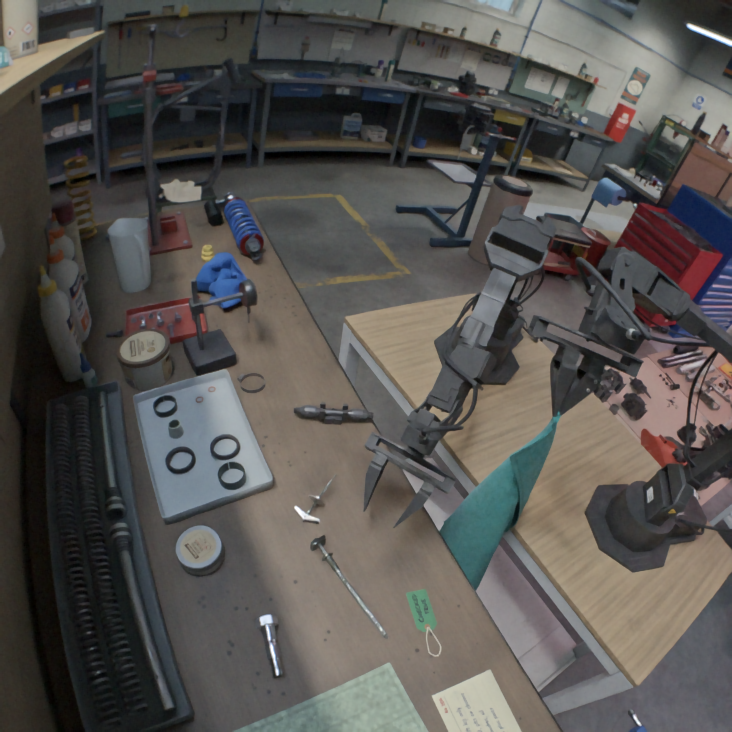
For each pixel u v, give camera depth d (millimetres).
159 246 1042
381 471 736
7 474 565
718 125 5025
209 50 2548
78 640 500
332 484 807
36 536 573
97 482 659
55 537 580
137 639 557
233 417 818
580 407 1111
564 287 3494
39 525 584
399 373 989
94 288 904
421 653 687
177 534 667
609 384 2680
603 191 3337
